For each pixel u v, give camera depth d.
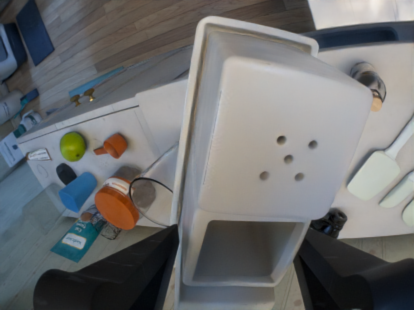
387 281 0.052
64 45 1.475
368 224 0.441
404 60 0.276
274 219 0.088
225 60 0.059
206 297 0.105
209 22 0.104
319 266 0.085
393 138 0.341
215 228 0.134
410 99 0.299
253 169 0.071
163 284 0.106
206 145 0.072
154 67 0.883
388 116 0.328
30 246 0.863
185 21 1.156
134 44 1.315
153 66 0.922
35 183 1.462
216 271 0.110
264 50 0.075
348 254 0.081
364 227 0.448
